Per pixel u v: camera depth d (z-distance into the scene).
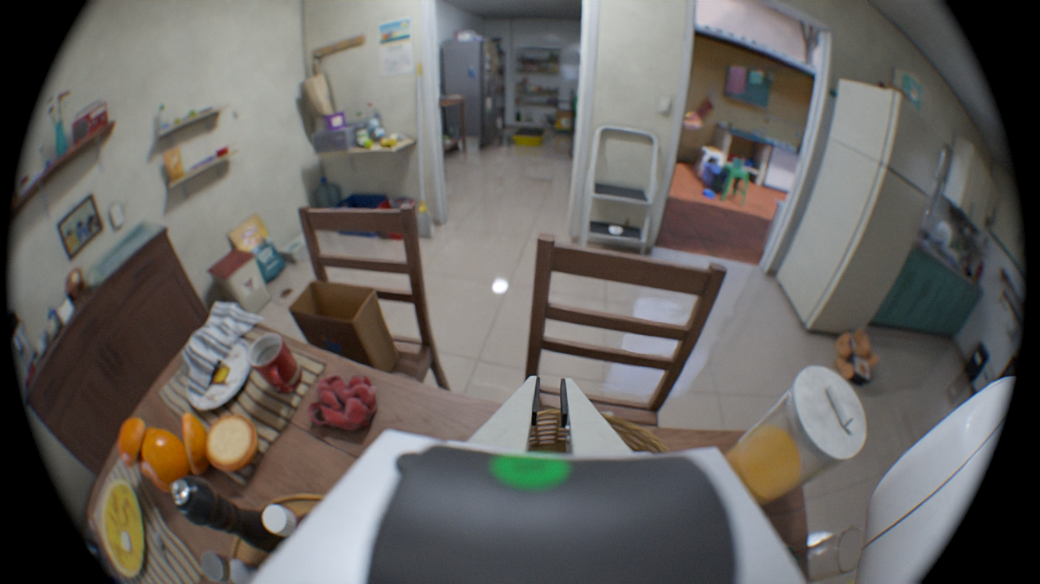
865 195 0.967
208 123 1.201
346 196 2.600
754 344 1.480
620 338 1.572
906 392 0.859
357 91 1.970
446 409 0.465
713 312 1.721
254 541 0.175
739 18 3.774
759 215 3.119
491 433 0.087
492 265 2.103
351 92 1.980
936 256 0.791
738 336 1.542
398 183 2.403
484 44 3.727
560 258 0.621
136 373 0.666
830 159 1.269
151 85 0.642
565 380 0.136
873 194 0.895
